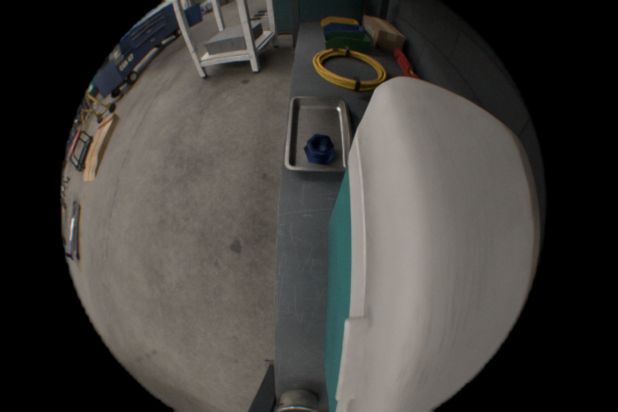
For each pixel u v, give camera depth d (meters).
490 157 0.074
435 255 0.060
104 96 0.872
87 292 0.456
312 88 0.536
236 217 0.644
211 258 0.602
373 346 0.073
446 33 0.291
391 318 0.064
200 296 0.559
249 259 0.601
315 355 0.319
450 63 0.378
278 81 0.854
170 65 1.094
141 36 0.692
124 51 0.626
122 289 0.536
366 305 0.095
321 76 0.552
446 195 0.067
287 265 0.384
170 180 0.699
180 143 0.758
